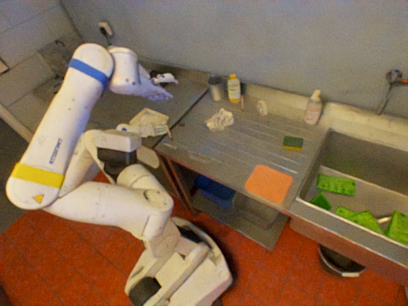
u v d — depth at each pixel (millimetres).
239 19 1232
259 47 1282
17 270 2036
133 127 1257
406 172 1187
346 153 1315
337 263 1656
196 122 1474
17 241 2216
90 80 541
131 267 1886
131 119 1603
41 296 1866
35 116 2183
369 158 1252
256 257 1774
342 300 1527
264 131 1331
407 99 1053
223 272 1399
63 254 2055
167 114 1571
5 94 1947
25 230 2276
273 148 1246
